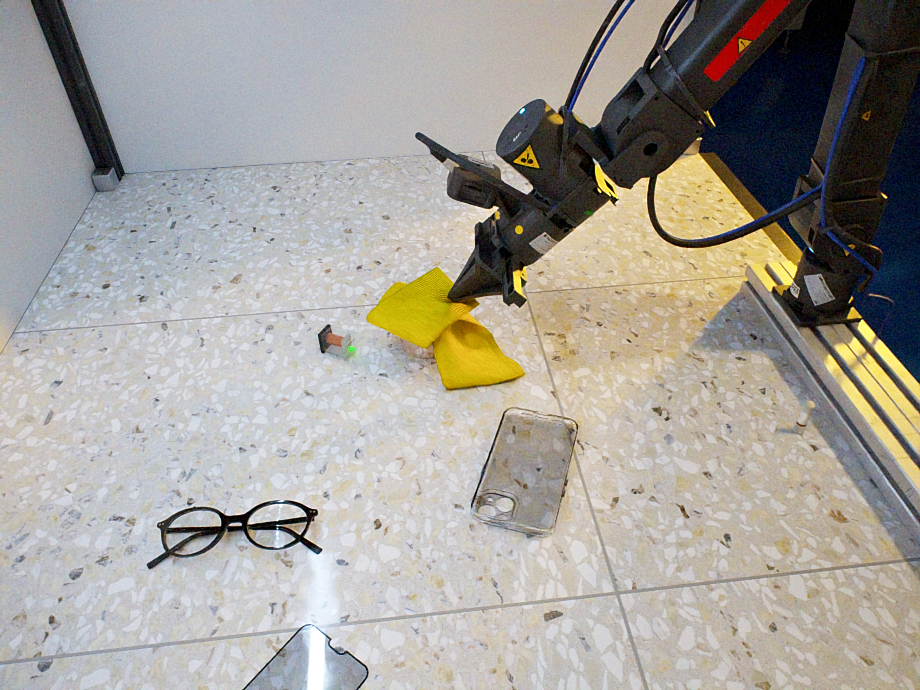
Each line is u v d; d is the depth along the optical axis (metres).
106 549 0.599
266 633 0.541
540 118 0.598
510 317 0.835
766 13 0.547
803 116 3.164
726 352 0.783
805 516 0.616
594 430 0.696
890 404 0.662
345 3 1.003
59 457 0.678
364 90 1.088
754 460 0.665
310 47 1.037
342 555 0.592
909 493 0.596
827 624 0.541
